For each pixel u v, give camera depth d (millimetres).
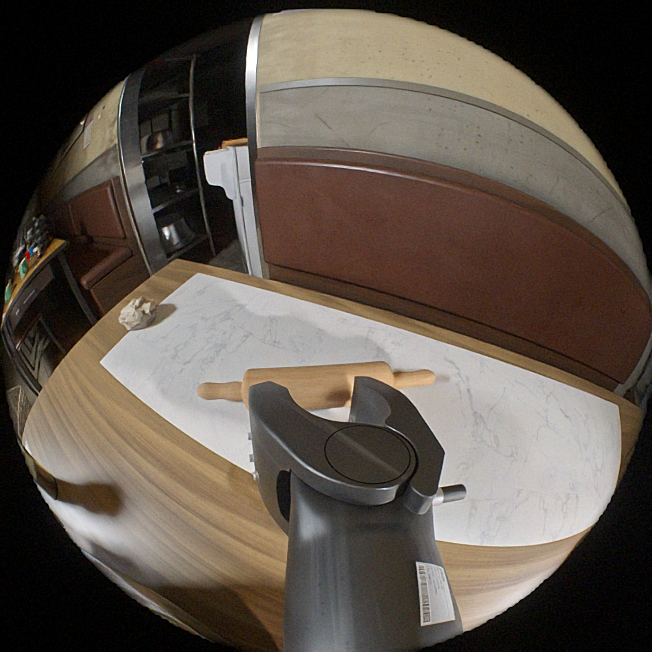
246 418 231
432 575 52
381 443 105
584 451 181
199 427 219
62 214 1298
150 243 1220
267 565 139
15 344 545
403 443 104
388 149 511
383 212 553
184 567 123
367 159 507
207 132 3931
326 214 614
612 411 209
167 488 173
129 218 1068
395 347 302
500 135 364
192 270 423
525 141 337
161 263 1355
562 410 229
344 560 59
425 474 86
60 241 747
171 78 1789
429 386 263
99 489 150
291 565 68
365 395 167
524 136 329
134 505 152
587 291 411
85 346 281
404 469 89
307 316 336
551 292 476
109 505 143
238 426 224
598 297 396
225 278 402
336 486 83
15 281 570
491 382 266
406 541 65
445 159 472
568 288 442
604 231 334
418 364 284
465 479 188
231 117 4212
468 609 90
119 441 195
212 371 267
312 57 371
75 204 1075
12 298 424
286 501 123
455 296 620
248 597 115
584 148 214
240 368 272
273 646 71
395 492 83
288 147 548
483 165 439
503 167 416
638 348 338
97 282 1015
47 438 161
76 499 127
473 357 294
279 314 338
